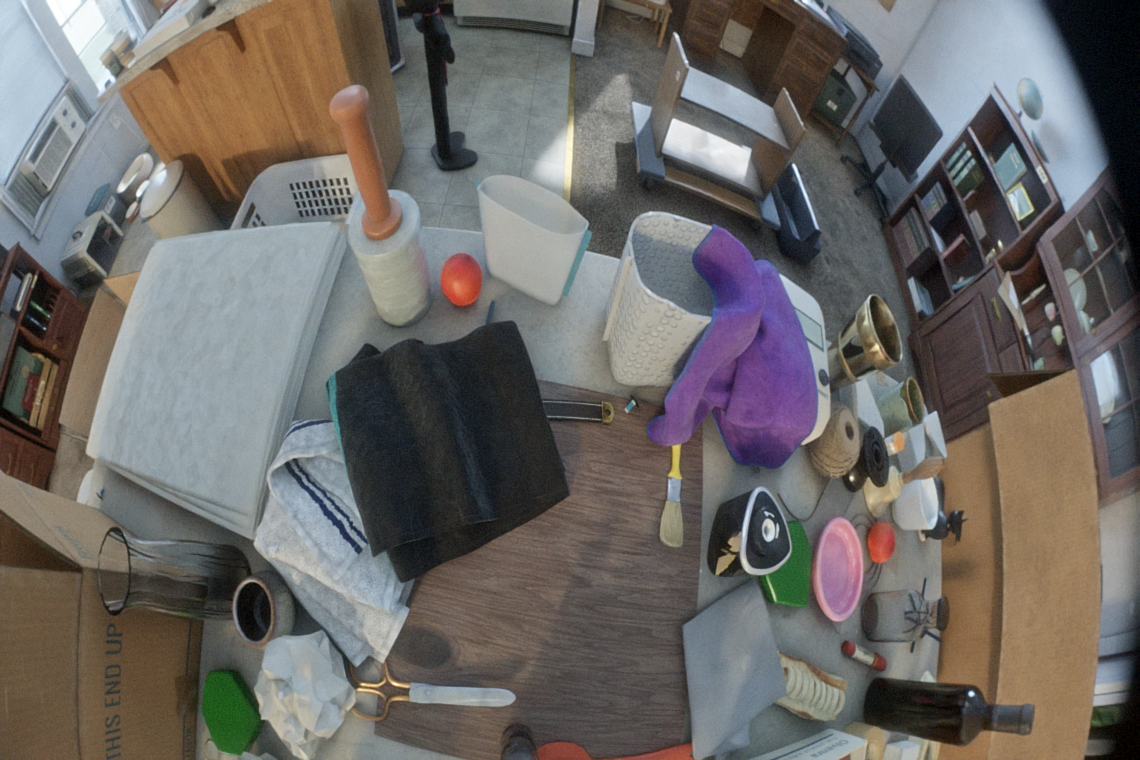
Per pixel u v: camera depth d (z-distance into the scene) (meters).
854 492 0.437
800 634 0.399
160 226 1.054
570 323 0.486
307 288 0.461
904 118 0.950
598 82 1.654
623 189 1.470
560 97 1.604
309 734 0.326
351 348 0.479
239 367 0.438
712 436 0.456
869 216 1.590
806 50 1.247
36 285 1.003
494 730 0.384
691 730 0.369
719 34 1.482
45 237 1.023
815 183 1.590
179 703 0.338
